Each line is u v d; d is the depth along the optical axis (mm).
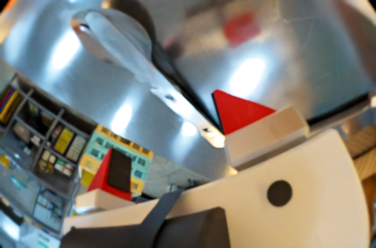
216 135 170
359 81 83
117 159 108
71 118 1885
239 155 53
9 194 2229
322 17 63
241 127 62
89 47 103
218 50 105
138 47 102
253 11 78
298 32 79
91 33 93
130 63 109
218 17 86
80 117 1815
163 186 3140
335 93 102
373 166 119
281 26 80
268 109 59
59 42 112
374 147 128
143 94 151
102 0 82
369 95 86
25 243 1925
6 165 1050
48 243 2415
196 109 144
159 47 111
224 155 206
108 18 86
